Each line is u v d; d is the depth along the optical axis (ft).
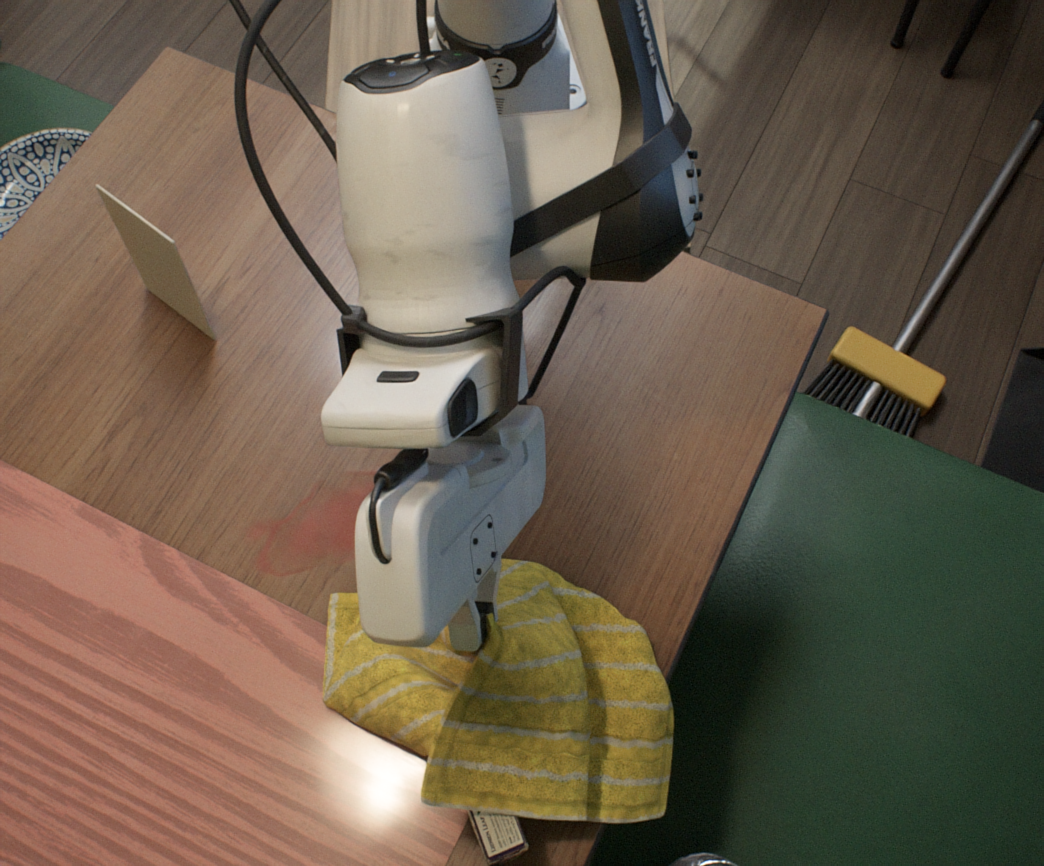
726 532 2.646
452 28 3.178
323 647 2.518
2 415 2.793
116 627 2.540
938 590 3.524
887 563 3.566
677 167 1.815
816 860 3.166
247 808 2.362
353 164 1.625
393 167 1.590
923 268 5.875
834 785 3.258
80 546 2.629
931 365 5.609
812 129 6.304
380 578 1.622
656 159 1.766
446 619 1.705
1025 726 3.336
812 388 5.477
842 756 3.295
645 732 2.405
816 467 3.727
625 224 1.799
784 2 6.754
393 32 3.808
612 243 1.830
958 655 3.430
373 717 2.324
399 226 1.615
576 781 2.218
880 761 3.288
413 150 1.582
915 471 3.725
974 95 6.415
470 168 1.615
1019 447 5.383
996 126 6.310
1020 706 3.362
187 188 3.113
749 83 6.461
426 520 1.623
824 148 6.242
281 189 3.111
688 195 1.846
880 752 3.300
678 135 1.803
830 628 3.470
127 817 2.354
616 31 1.695
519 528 2.055
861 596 3.516
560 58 3.387
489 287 1.695
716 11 6.722
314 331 2.901
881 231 5.983
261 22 1.516
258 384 2.831
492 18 3.071
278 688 2.476
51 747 2.420
